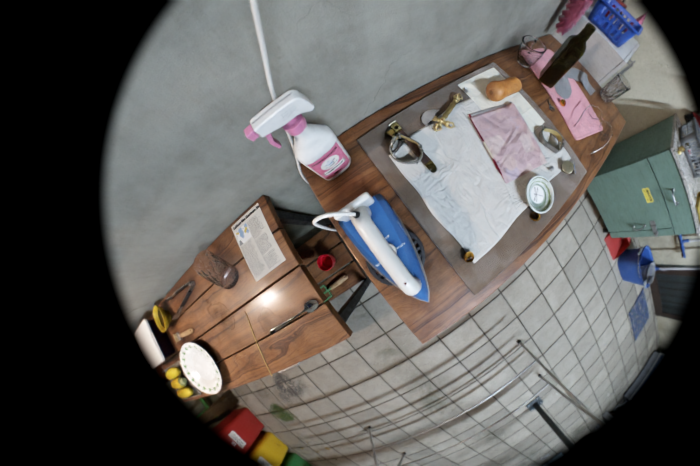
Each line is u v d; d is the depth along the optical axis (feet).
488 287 1.355
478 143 1.534
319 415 2.928
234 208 1.342
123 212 0.442
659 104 1.892
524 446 2.519
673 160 1.449
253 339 1.247
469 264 1.361
